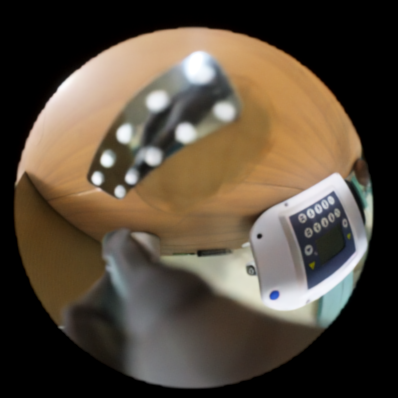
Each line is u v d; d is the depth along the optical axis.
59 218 0.074
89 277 0.116
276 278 0.072
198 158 0.055
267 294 0.069
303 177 0.069
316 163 0.051
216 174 0.066
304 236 0.068
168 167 0.058
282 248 0.082
